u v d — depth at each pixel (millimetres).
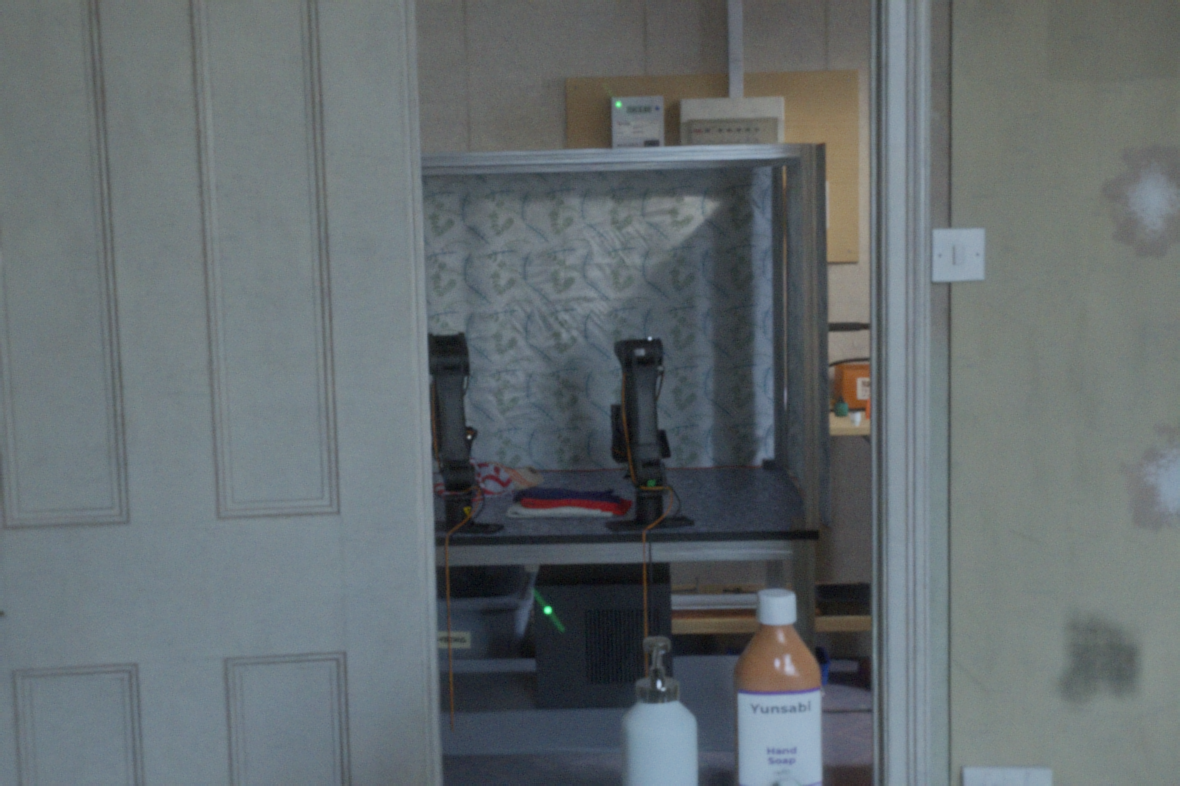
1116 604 2784
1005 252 2719
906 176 2710
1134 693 2801
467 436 3950
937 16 2691
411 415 2688
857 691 4784
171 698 2698
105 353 2631
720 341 4313
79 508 2659
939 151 2716
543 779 4112
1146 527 2767
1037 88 2686
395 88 2625
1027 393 2746
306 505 2694
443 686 4119
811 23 4918
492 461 4351
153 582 2673
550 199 4272
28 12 2563
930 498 2786
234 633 2697
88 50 2575
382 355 2672
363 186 2637
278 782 2747
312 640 2713
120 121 2585
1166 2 2664
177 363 2637
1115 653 2794
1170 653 2791
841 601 4669
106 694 2698
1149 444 2750
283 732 2738
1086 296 2724
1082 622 2789
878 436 2815
